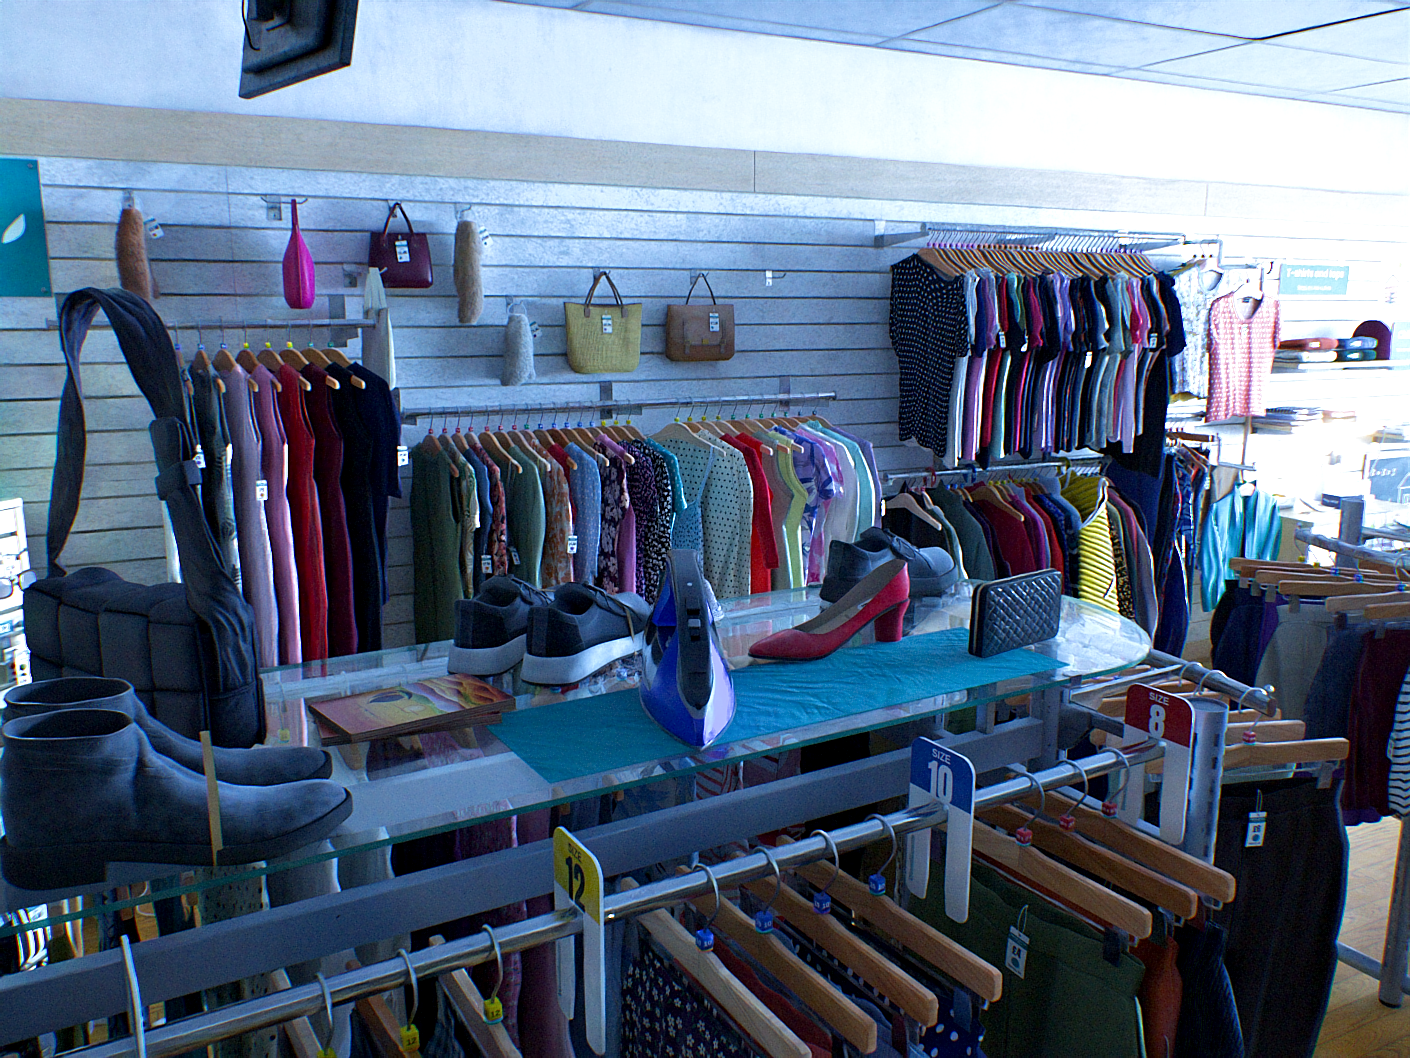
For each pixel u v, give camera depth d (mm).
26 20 3209
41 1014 1041
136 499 3538
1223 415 5171
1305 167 5669
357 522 3412
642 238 4138
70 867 943
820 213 4452
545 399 4080
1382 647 2572
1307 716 2686
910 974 1227
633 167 4061
